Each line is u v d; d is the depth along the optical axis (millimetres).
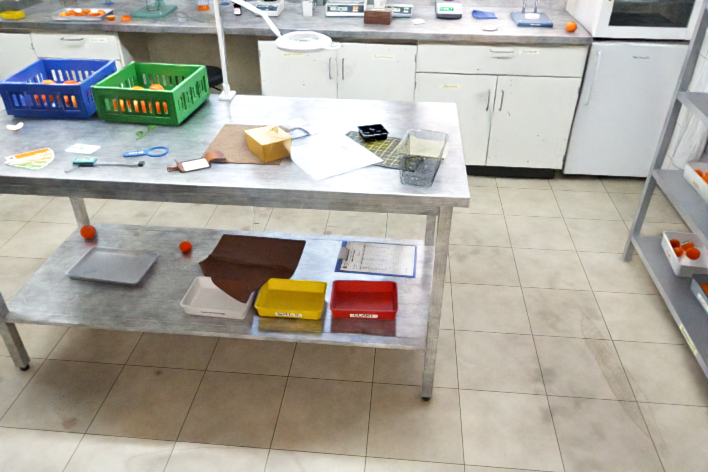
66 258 2416
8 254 2921
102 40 3340
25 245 2989
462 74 3260
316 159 1801
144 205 3337
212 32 3230
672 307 2358
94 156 1816
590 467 1912
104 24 3261
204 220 3202
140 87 2164
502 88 3282
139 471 1893
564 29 3193
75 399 2142
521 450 1965
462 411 2103
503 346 2384
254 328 2062
